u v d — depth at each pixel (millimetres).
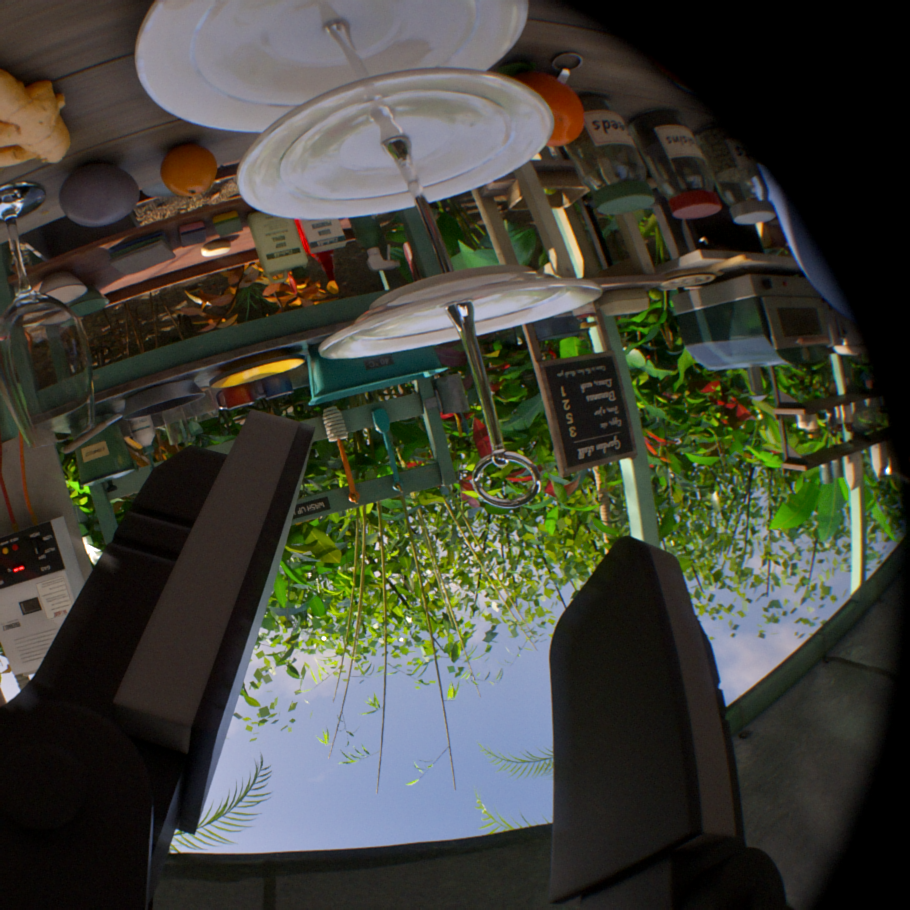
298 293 2932
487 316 335
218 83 295
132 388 1343
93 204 387
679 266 1201
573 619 67
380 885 1891
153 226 1267
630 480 1852
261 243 1335
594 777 51
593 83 316
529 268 251
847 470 1619
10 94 231
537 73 296
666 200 1418
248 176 271
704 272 1212
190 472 56
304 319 1318
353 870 1991
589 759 53
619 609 56
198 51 250
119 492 1810
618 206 402
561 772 58
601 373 1675
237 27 234
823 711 1686
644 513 1846
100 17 205
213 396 1737
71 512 1871
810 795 1395
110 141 365
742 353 1363
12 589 1789
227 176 1592
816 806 1327
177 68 263
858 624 1906
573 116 303
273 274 1387
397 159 271
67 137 310
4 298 1304
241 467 51
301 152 261
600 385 1684
